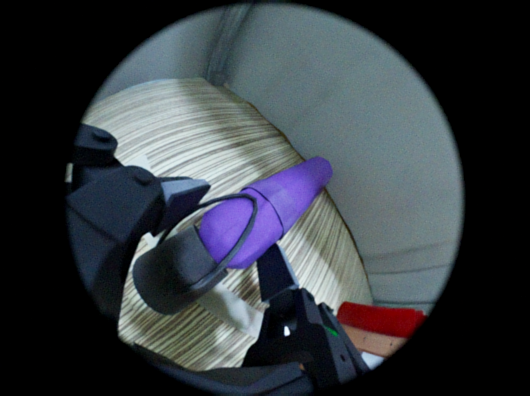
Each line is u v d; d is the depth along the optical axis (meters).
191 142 0.106
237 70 0.154
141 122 0.071
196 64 0.122
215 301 0.066
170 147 0.090
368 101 0.077
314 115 0.151
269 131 0.193
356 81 0.068
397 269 0.143
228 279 0.081
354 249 0.223
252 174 0.134
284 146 0.197
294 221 0.081
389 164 0.106
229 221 0.055
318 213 0.177
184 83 0.131
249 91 0.186
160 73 0.082
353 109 0.101
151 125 0.079
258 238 0.059
